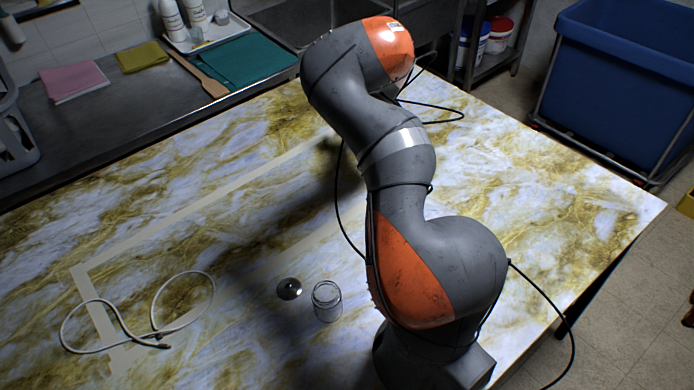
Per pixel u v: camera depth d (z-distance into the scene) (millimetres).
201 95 1763
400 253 681
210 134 1600
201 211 1348
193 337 1070
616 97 2284
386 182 727
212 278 1177
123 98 1775
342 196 1362
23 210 1386
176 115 1680
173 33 2019
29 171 1502
